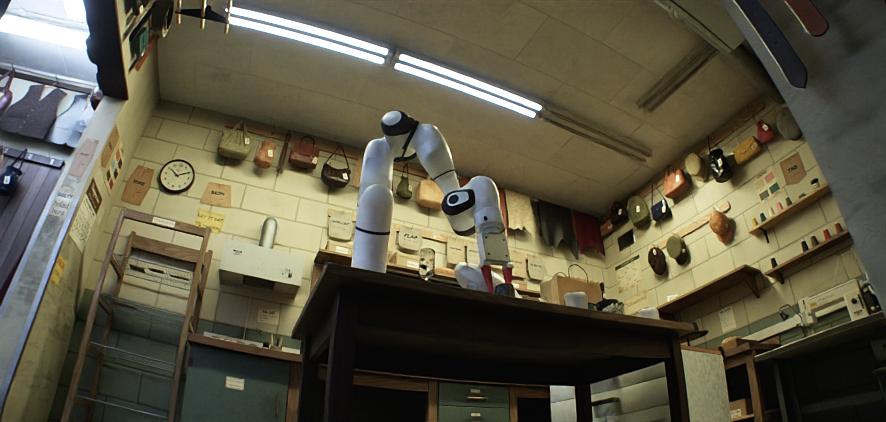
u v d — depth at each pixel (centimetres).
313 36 279.8
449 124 366.9
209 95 326.7
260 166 331.1
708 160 359.9
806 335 239.5
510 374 168.7
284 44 288.8
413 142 152.9
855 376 201.0
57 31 237.4
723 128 347.2
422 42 292.6
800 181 266.4
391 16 272.9
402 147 156.9
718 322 317.2
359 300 102.5
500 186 445.2
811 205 254.8
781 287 268.3
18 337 161.7
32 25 229.5
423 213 390.6
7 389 150.0
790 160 276.6
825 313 227.2
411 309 107.3
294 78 318.1
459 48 297.3
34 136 246.0
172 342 252.6
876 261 38.0
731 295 311.2
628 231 443.0
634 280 420.6
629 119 353.9
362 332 135.6
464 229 141.9
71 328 217.7
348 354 93.8
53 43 253.0
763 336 270.6
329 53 298.8
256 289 295.5
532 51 297.6
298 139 366.3
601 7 260.2
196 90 320.2
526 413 327.8
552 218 443.6
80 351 188.1
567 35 283.3
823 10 47.2
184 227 251.8
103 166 235.6
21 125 243.6
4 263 212.3
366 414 290.8
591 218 471.6
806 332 240.1
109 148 239.0
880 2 39.6
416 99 341.6
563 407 216.2
